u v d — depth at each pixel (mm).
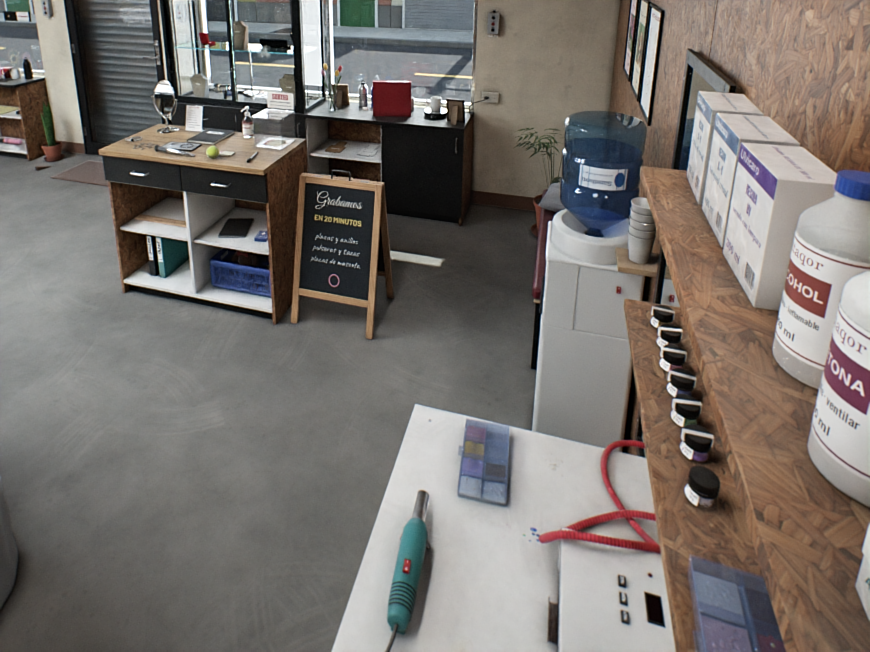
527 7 4060
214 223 3331
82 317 3160
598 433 2166
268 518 2042
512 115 4283
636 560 924
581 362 2115
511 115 4285
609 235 2122
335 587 1821
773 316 612
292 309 3097
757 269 624
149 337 2995
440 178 4115
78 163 5429
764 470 432
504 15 4122
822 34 820
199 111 3412
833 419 414
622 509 1103
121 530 2002
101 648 1664
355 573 1862
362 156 4366
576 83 4086
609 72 4001
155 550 1935
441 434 1287
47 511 2071
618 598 870
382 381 2685
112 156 3125
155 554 1922
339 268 3018
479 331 3033
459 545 1048
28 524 2024
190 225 3115
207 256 3294
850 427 402
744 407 492
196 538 1974
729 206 738
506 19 4125
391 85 4186
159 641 1681
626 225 2114
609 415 2134
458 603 956
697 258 727
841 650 322
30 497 2124
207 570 1872
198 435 2391
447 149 4045
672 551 641
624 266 1812
